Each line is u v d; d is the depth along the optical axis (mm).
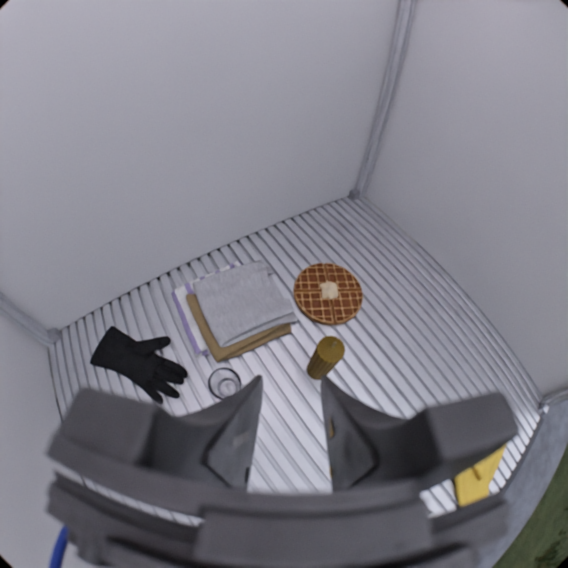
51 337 483
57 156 276
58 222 357
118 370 486
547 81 192
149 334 552
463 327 607
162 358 519
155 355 520
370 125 659
